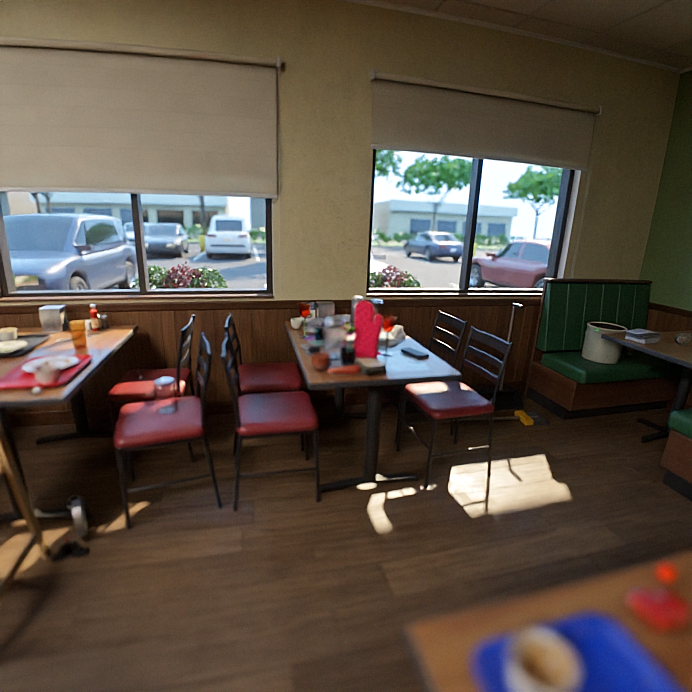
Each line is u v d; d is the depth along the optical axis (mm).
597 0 2250
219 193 2544
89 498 2036
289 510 2030
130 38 2208
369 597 1554
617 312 3436
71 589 1510
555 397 3196
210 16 2269
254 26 2339
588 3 2292
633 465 2509
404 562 1729
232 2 2273
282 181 2648
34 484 2113
